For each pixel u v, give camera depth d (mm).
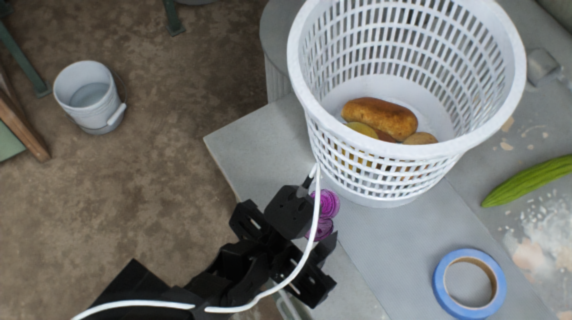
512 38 722
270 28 1447
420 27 850
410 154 651
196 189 1882
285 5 1479
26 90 2072
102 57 2132
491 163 949
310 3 754
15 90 2073
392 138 896
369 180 785
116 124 1982
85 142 1970
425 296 848
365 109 914
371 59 921
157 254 1784
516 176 902
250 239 688
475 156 956
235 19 2202
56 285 1746
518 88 688
